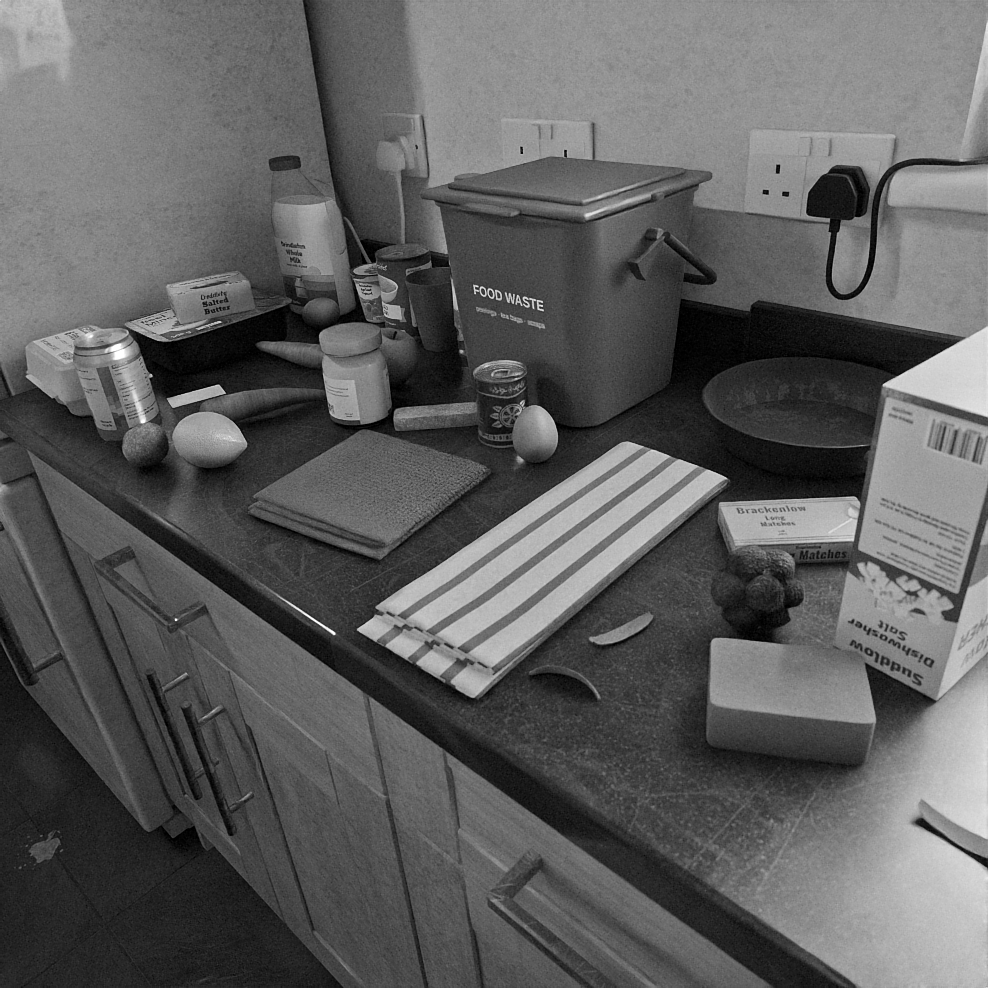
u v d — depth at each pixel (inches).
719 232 36.75
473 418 34.54
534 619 23.14
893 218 31.58
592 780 18.84
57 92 39.48
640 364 34.11
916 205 29.62
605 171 32.82
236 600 27.95
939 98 28.91
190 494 31.50
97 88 40.67
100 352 33.16
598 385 32.62
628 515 27.36
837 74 30.80
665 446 32.00
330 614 24.67
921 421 17.67
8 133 38.55
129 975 52.35
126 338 33.87
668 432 32.96
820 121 31.90
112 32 40.39
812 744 18.60
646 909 19.61
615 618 23.57
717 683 19.25
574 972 19.93
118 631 45.87
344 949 41.83
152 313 44.54
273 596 25.71
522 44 39.65
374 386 34.54
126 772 54.45
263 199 48.90
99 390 33.75
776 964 15.67
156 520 30.29
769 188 33.95
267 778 38.21
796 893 16.19
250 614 29.87
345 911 38.66
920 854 16.70
